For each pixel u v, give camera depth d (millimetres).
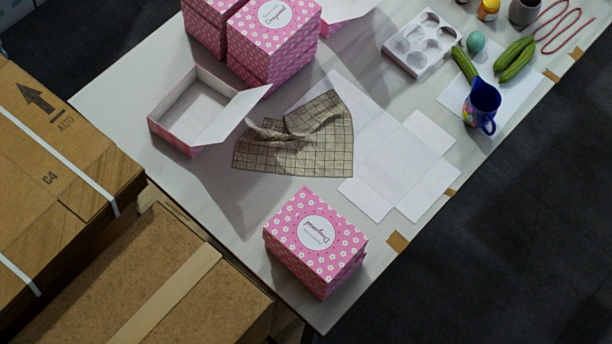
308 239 2044
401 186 2303
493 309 3093
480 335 3046
